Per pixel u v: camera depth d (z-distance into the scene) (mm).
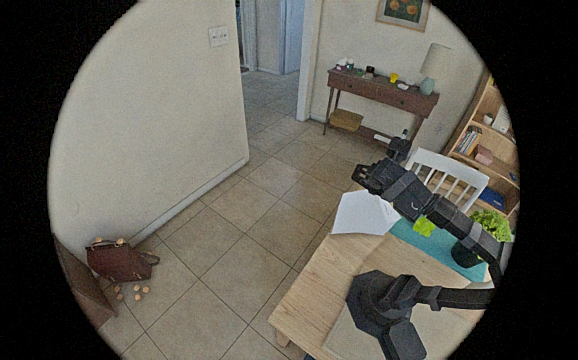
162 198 1538
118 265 1116
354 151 2426
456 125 1888
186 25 1085
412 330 501
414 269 683
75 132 875
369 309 547
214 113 1584
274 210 1784
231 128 1810
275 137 2584
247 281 1361
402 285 509
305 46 2219
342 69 2025
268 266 1439
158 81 1126
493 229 566
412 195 339
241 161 2128
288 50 3998
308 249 1539
